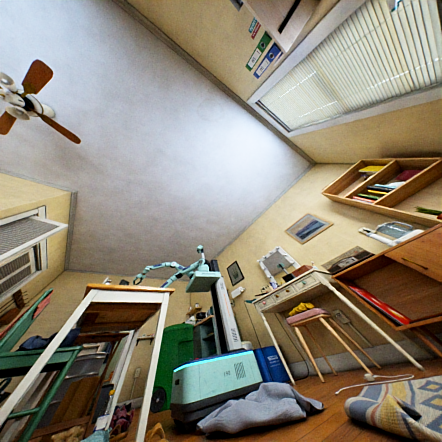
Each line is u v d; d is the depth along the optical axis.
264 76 1.192
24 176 1.845
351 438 0.333
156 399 1.361
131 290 0.955
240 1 0.652
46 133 1.606
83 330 1.122
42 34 1.184
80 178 1.982
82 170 1.918
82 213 2.348
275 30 0.679
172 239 3.129
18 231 1.411
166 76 1.460
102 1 1.129
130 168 2.001
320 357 1.269
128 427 0.982
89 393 1.191
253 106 1.654
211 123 1.798
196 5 0.911
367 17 0.640
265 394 0.590
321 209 1.926
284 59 0.977
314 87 1.095
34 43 1.206
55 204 1.880
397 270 1.113
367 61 0.790
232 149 2.053
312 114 1.348
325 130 1.484
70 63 1.307
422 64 0.700
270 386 0.597
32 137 1.609
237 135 1.940
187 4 0.931
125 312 1.046
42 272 2.421
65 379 2.195
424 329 0.875
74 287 2.987
